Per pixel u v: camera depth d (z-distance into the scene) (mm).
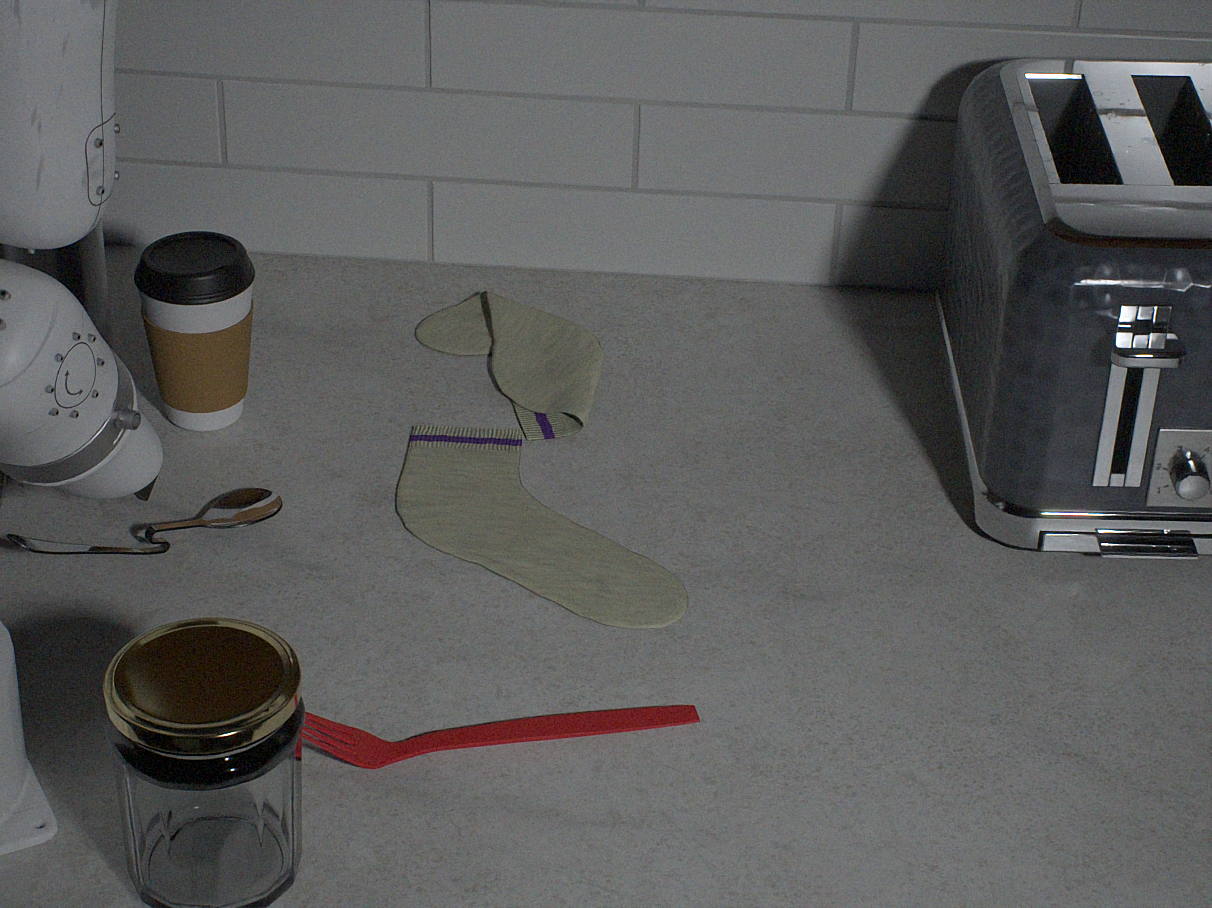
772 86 1584
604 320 1616
